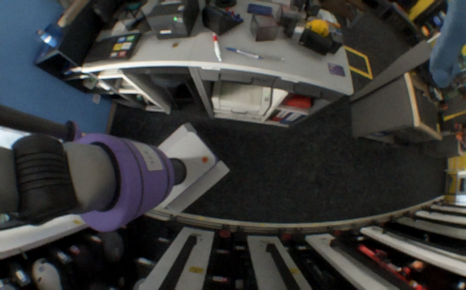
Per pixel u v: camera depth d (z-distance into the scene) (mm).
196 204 1220
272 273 626
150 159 472
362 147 1328
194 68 557
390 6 1276
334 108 1370
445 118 1320
